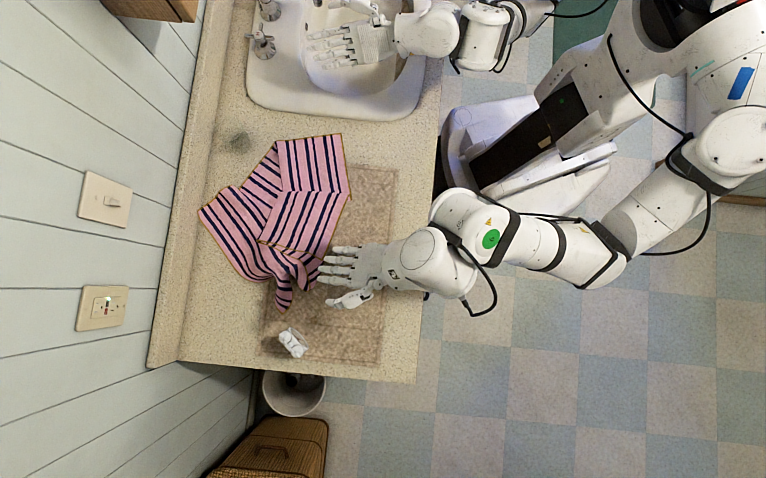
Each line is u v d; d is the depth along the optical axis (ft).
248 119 3.219
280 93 3.207
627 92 2.653
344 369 3.006
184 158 2.836
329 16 3.742
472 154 4.623
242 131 3.206
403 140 3.225
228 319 3.032
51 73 1.711
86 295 2.026
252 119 3.220
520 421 5.635
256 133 3.207
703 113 5.864
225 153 3.183
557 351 5.760
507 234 1.758
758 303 5.900
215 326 3.024
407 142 3.223
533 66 6.268
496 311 5.809
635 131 6.177
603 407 5.680
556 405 5.669
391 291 3.082
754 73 1.775
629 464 5.596
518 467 5.562
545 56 6.293
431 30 2.278
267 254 2.907
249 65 3.231
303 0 3.316
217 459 4.309
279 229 3.058
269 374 4.955
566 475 5.562
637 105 2.745
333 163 3.172
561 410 5.663
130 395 2.542
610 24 2.391
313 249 2.984
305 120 3.228
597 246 2.169
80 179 1.929
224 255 3.088
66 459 2.044
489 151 4.398
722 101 1.882
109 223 2.144
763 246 6.003
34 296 1.739
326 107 3.201
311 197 3.067
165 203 2.724
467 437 5.594
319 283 3.064
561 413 5.658
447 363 5.709
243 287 3.062
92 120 1.969
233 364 2.994
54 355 1.884
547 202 4.740
